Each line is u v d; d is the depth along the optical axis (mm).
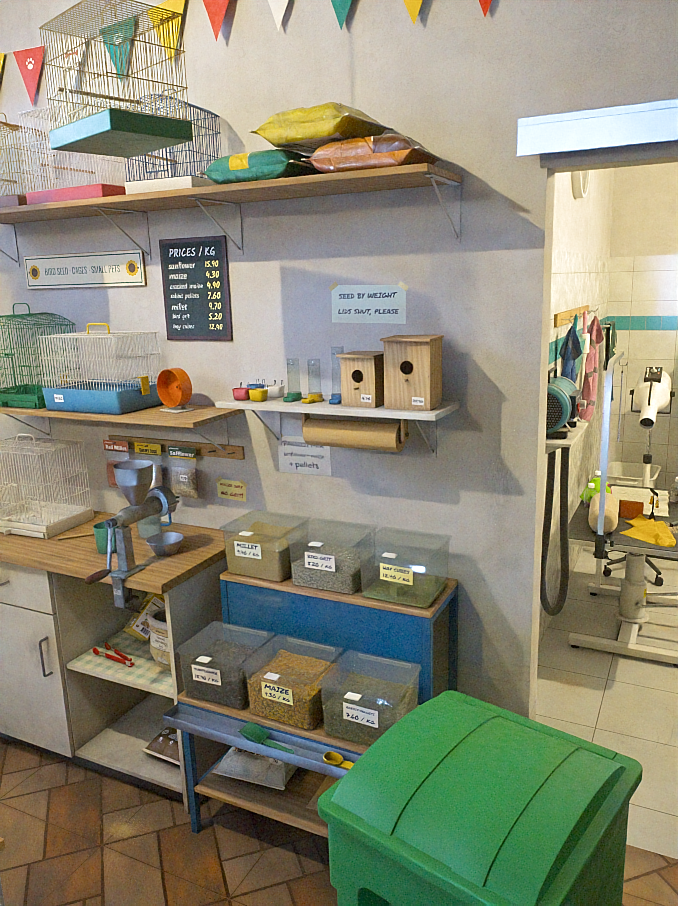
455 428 2268
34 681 2696
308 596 2317
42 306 2943
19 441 2887
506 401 2177
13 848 2380
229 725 2220
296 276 2399
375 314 2302
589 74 1889
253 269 2466
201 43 2367
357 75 2161
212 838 2397
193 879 2234
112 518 2293
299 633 2367
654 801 2503
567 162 1959
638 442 5174
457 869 1275
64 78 1716
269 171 2072
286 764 2354
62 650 2617
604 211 4586
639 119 1809
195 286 2572
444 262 2168
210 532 2733
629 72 1848
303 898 2153
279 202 2367
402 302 2253
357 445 2227
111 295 2769
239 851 2338
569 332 3365
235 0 2281
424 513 2381
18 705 2774
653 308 4940
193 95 2422
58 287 2863
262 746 2081
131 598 2387
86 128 1687
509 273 2091
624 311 5026
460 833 1322
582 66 1892
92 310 2828
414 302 2237
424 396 2081
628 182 4849
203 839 2394
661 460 5132
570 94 1919
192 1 2348
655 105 1787
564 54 1905
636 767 1531
